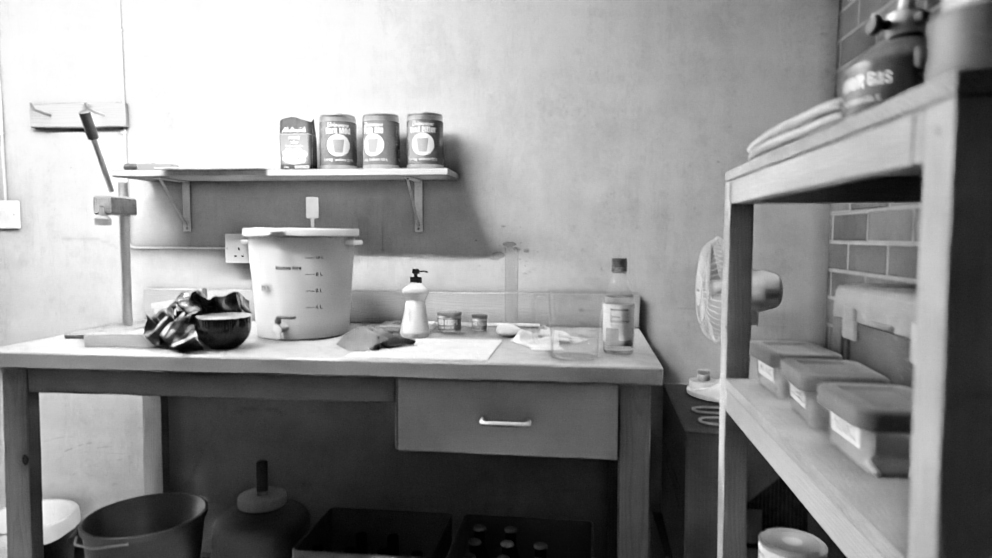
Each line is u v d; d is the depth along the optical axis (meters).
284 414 2.117
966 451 0.515
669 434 1.716
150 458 2.106
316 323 1.717
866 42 1.659
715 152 1.905
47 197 2.169
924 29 0.728
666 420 1.781
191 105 2.090
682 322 1.946
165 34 2.086
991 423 0.512
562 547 1.708
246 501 1.707
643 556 1.438
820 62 1.856
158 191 2.122
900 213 1.467
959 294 0.509
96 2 2.107
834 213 1.845
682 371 1.955
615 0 1.913
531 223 1.982
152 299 2.126
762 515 1.407
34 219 2.180
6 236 2.195
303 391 1.513
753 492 1.407
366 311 2.042
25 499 1.613
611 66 1.925
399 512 1.756
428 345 1.614
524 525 1.716
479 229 2.003
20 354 1.547
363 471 2.096
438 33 1.981
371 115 1.885
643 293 1.954
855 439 0.787
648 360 1.445
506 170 1.981
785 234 1.895
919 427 0.546
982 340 0.509
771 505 1.403
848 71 0.748
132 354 1.516
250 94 2.064
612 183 1.946
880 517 0.650
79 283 2.175
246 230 1.710
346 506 2.110
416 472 2.075
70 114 2.120
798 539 1.198
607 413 1.408
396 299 2.027
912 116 0.568
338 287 1.749
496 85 1.969
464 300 2.001
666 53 1.904
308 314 1.705
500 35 1.959
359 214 2.046
